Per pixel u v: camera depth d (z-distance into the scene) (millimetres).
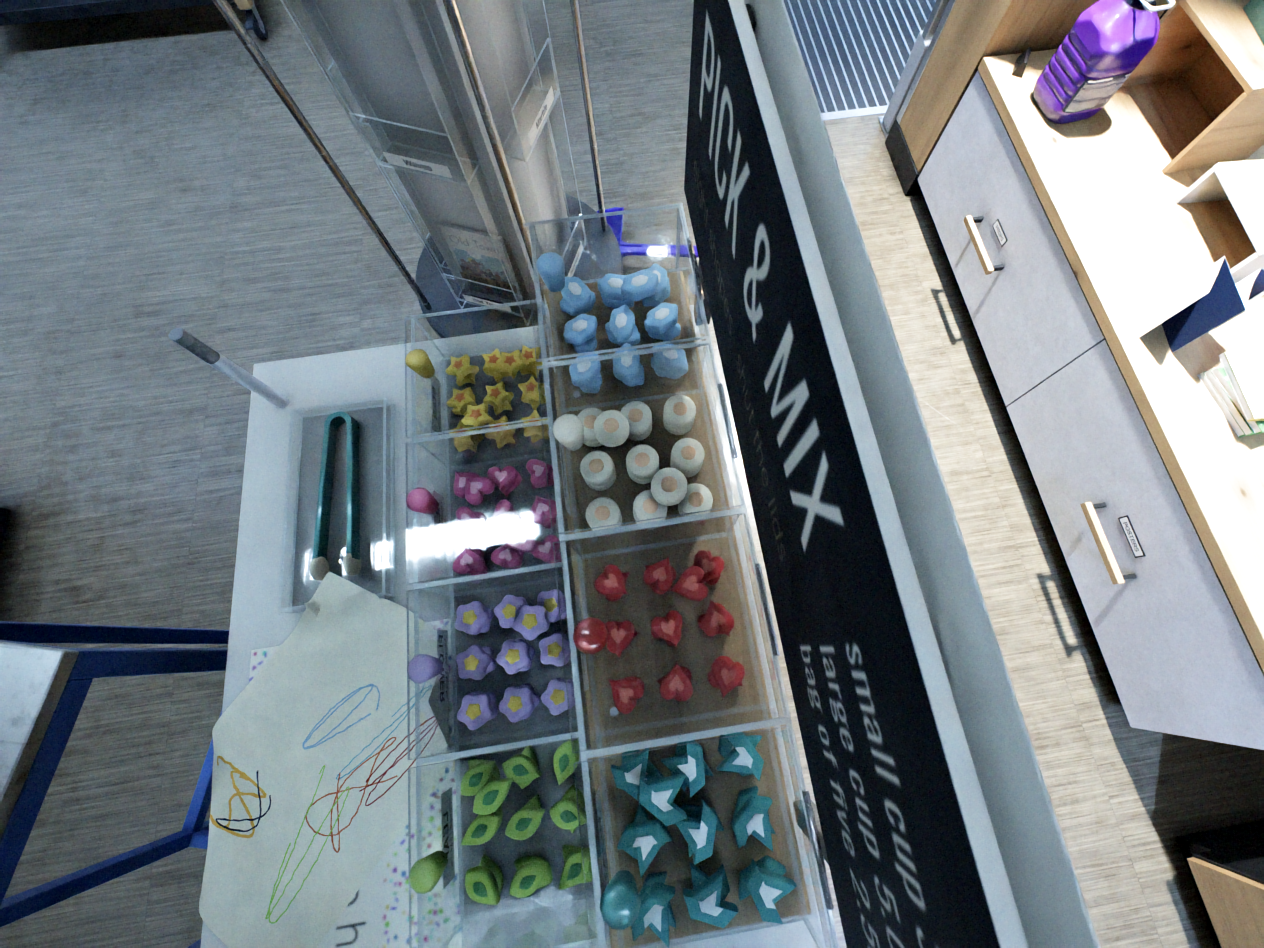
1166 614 1104
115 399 1572
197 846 1047
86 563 1422
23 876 1204
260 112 1924
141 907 1186
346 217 1778
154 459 1513
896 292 1685
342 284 1696
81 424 1547
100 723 1302
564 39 2040
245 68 1993
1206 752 1281
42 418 1553
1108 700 1317
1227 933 1068
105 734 1294
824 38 2034
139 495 1481
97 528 1452
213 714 1308
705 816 359
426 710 499
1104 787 1258
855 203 1795
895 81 1964
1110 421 1167
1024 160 1292
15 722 487
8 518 1460
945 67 1519
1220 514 999
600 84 1966
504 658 484
